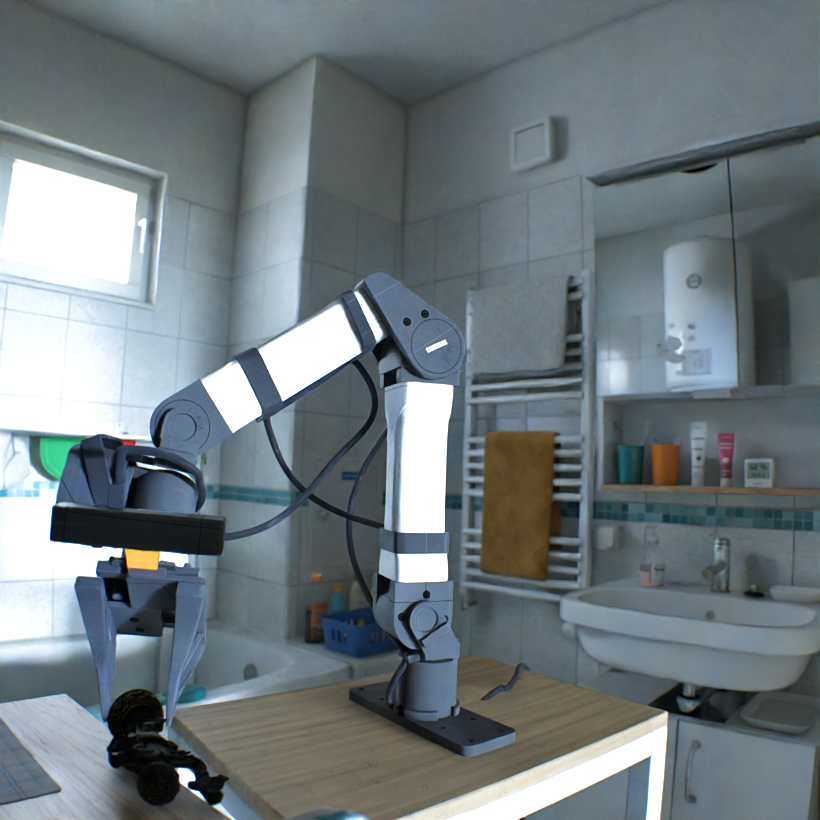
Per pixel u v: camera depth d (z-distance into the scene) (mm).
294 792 496
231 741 588
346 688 762
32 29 1910
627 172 1732
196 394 582
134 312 2184
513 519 2005
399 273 2534
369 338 642
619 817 1453
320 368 634
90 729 538
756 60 1681
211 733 604
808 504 1533
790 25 1615
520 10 1980
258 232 2375
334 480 2258
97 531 453
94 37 2070
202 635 549
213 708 671
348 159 2363
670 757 1391
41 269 2004
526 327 2018
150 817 403
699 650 1286
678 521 1759
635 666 1387
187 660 530
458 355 662
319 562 2197
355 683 783
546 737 623
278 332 2236
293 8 2002
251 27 2098
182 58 2269
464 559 2139
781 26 1633
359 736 618
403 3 1972
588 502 1873
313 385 685
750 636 1206
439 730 615
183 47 2201
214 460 2401
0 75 1843
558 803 1565
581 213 2037
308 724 643
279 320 2238
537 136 2133
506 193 2250
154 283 2260
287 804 475
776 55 1643
